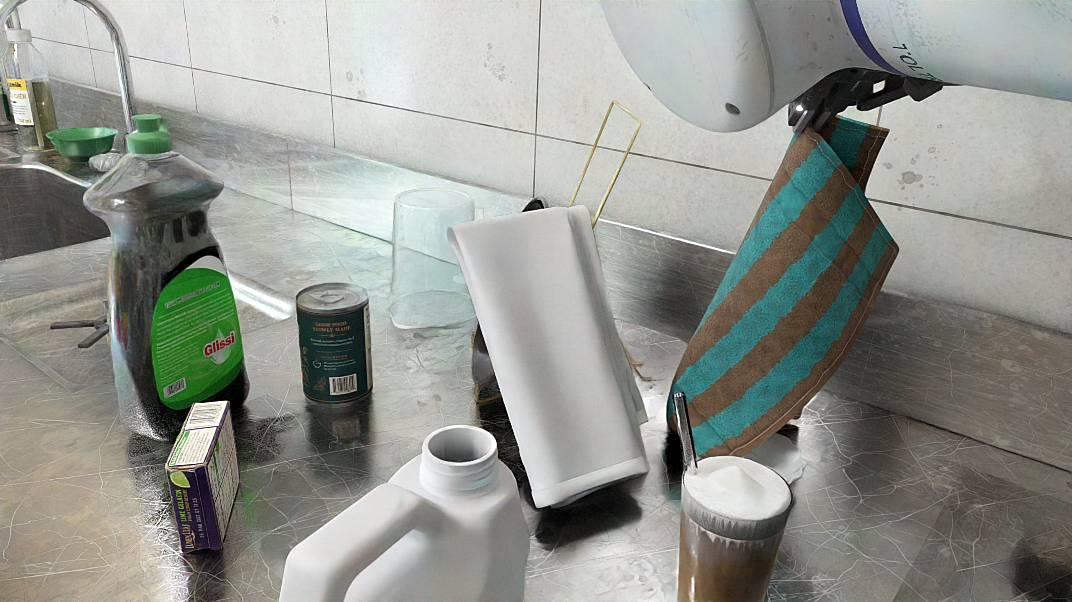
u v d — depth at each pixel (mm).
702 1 269
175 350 656
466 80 1026
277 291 1002
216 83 1395
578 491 595
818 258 622
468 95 1031
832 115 590
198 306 669
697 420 678
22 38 1564
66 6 1672
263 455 670
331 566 310
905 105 707
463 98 1038
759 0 260
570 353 634
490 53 988
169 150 625
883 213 745
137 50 1536
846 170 613
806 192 612
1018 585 559
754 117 298
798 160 612
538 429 598
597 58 894
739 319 653
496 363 612
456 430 406
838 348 641
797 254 622
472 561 369
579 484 598
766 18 263
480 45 995
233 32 1319
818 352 639
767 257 631
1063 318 676
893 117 716
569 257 658
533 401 603
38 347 901
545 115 962
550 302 642
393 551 369
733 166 827
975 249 704
